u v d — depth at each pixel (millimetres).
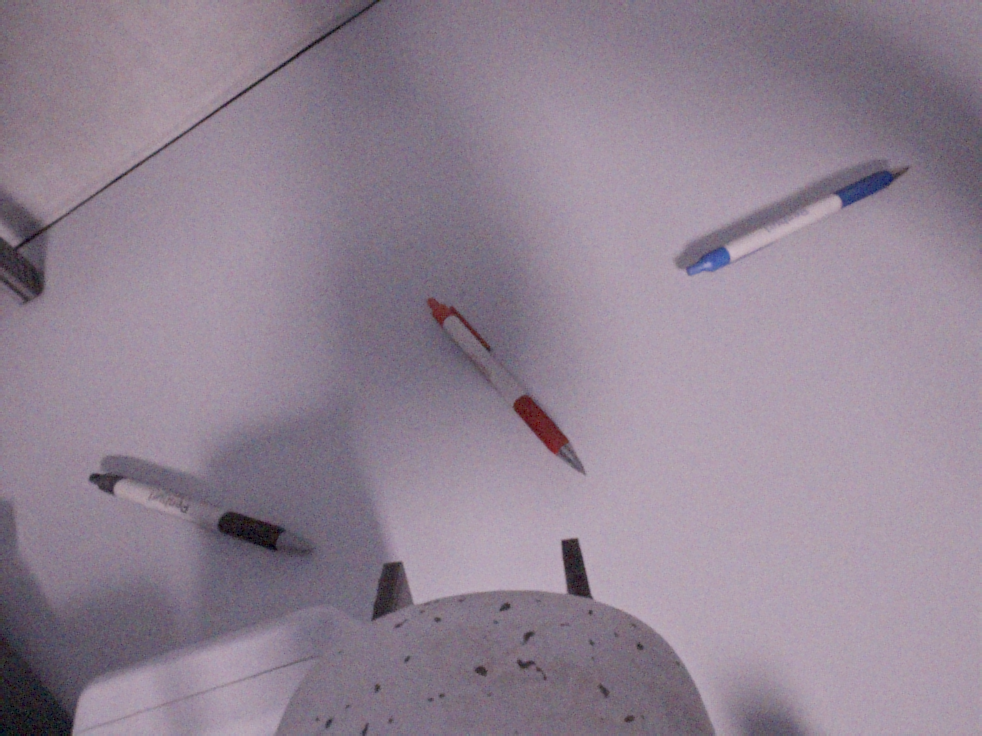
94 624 267
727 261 310
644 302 315
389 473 283
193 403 336
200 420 327
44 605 278
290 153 481
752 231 314
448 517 264
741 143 376
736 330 292
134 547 287
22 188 466
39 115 456
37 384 373
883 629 206
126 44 482
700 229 338
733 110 398
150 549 284
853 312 285
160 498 285
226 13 531
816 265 307
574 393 289
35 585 285
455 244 373
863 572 218
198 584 268
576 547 128
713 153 376
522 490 264
